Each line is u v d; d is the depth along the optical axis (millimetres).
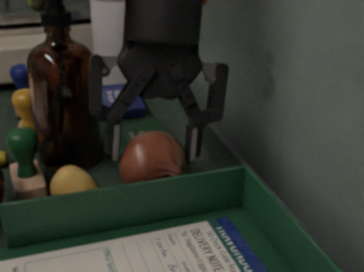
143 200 456
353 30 392
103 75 476
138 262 414
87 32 893
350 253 434
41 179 512
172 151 487
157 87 483
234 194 486
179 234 449
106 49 809
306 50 465
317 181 475
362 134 397
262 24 548
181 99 506
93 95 471
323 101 448
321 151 461
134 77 476
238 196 488
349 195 426
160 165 478
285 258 416
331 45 424
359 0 379
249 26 582
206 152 612
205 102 775
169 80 484
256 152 608
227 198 485
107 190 440
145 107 706
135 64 474
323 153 458
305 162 493
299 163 506
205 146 628
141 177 476
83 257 419
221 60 685
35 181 508
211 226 461
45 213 430
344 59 408
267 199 436
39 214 429
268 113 562
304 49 468
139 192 451
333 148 441
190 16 454
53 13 512
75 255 422
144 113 713
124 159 485
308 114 476
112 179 552
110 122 480
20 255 425
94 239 446
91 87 469
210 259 417
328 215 463
